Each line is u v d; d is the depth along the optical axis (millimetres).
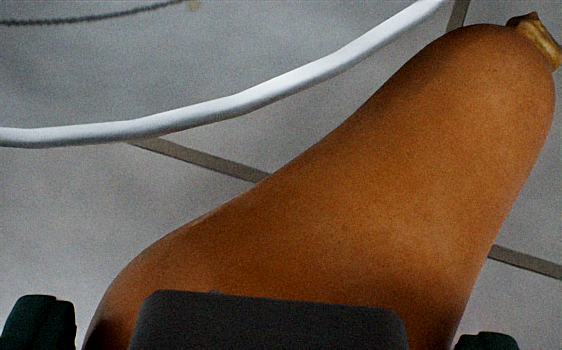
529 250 336
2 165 335
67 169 335
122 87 212
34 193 335
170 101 212
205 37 212
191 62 212
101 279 336
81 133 213
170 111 212
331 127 335
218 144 335
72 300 336
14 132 212
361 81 335
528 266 336
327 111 335
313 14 212
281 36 212
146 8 212
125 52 212
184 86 212
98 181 335
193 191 335
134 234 335
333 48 212
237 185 335
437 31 335
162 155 335
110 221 335
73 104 212
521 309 336
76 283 336
